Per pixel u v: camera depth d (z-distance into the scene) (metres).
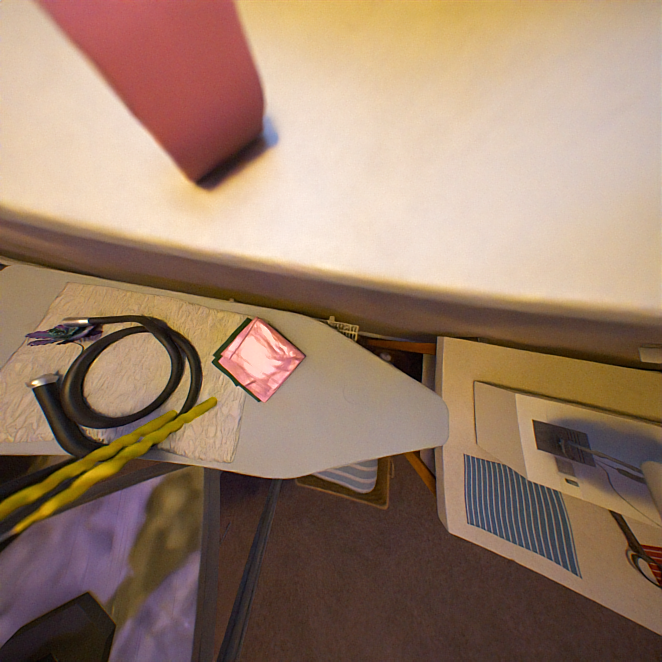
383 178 0.131
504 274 0.116
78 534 0.359
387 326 0.621
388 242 0.122
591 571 0.395
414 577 0.994
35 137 0.137
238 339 0.328
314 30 0.153
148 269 0.401
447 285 0.116
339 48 0.150
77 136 0.138
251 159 0.136
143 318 0.334
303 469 0.307
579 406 0.388
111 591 0.345
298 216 0.126
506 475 0.414
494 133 0.134
